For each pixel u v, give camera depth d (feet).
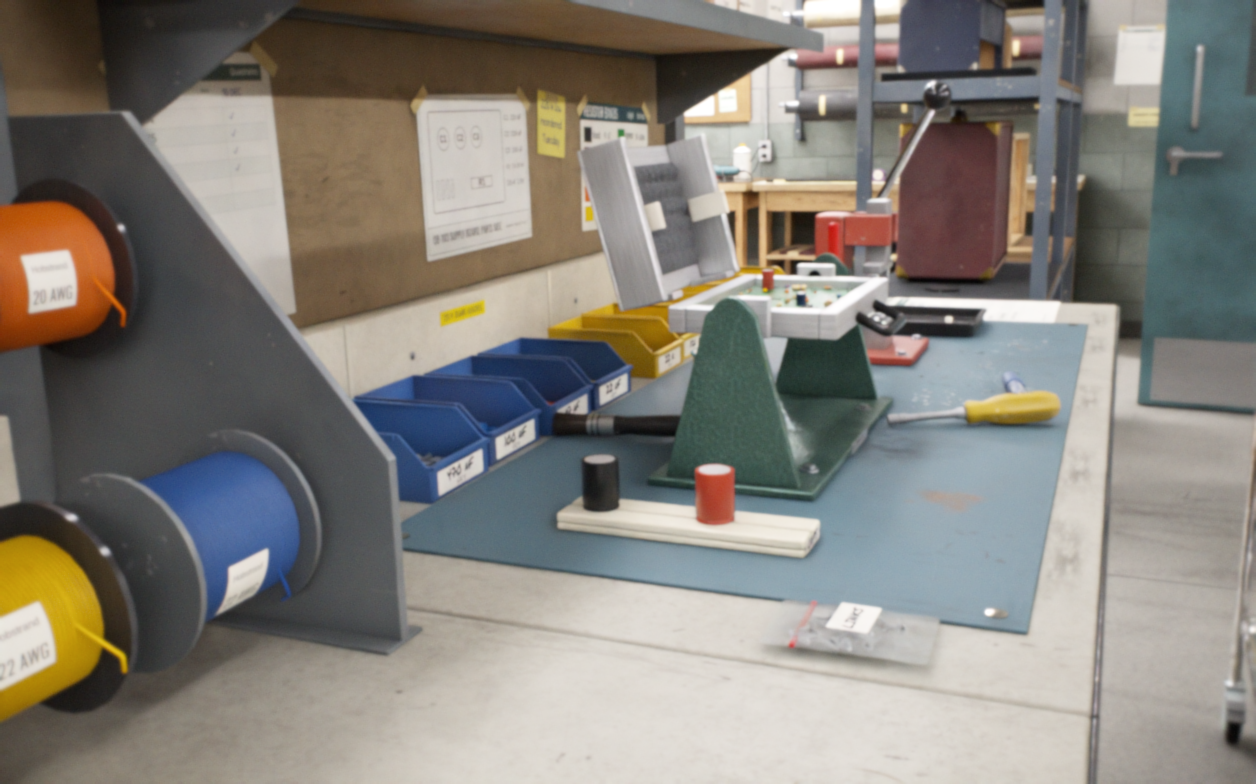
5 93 2.828
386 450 2.315
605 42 5.710
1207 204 15.388
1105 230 21.048
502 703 2.136
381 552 2.357
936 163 11.482
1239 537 11.170
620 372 4.494
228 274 2.356
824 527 2.993
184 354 2.448
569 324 5.182
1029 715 2.044
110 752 2.000
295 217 3.958
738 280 4.016
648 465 3.583
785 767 1.899
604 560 2.803
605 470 2.988
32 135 2.481
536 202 5.577
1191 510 11.965
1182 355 15.909
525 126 5.415
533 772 1.903
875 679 2.198
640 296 3.507
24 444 2.939
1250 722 7.778
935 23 11.334
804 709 2.085
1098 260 21.202
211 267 2.369
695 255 4.098
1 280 2.083
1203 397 15.891
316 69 4.010
